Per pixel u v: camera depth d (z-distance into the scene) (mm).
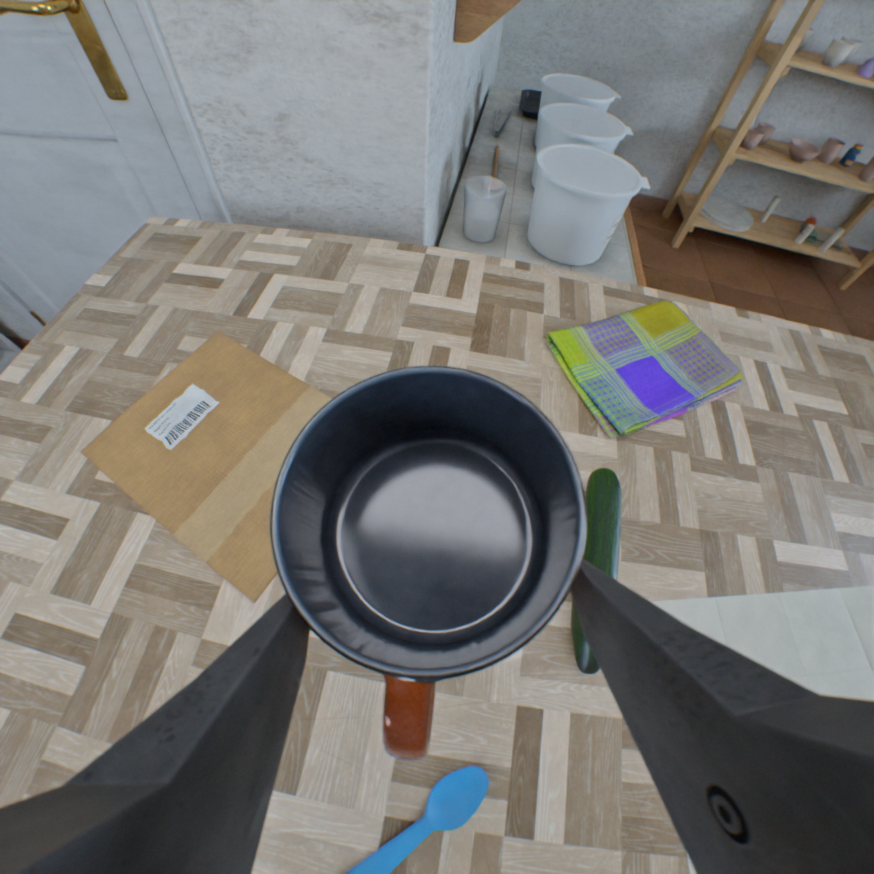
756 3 1388
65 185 747
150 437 413
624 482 430
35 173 729
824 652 344
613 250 913
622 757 296
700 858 62
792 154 1616
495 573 135
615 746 300
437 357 502
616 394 474
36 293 1079
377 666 84
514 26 1618
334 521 142
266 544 366
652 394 479
